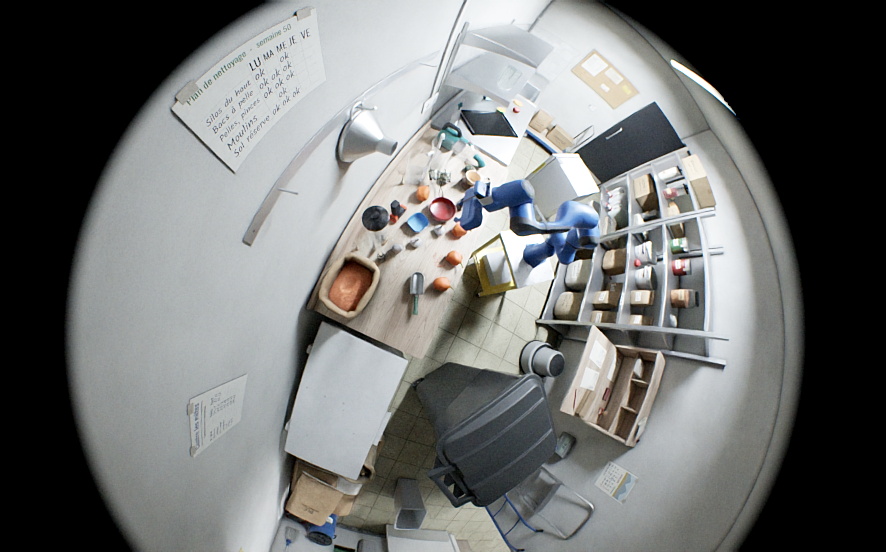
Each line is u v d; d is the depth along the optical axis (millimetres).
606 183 1584
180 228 136
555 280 2151
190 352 253
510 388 956
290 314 769
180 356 220
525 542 1306
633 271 1236
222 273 298
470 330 2091
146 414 110
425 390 1613
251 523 642
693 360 734
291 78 121
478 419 904
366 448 1117
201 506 236
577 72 730
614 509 836
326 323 1017
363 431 1105
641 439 956
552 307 2160
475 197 663
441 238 1072
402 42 199
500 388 1044
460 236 1093
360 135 429
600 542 738
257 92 94
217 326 337
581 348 1961
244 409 570
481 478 918
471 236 1107
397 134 735
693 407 631
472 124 998
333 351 1034
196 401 286
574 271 2010
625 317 1230
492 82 643
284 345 819
